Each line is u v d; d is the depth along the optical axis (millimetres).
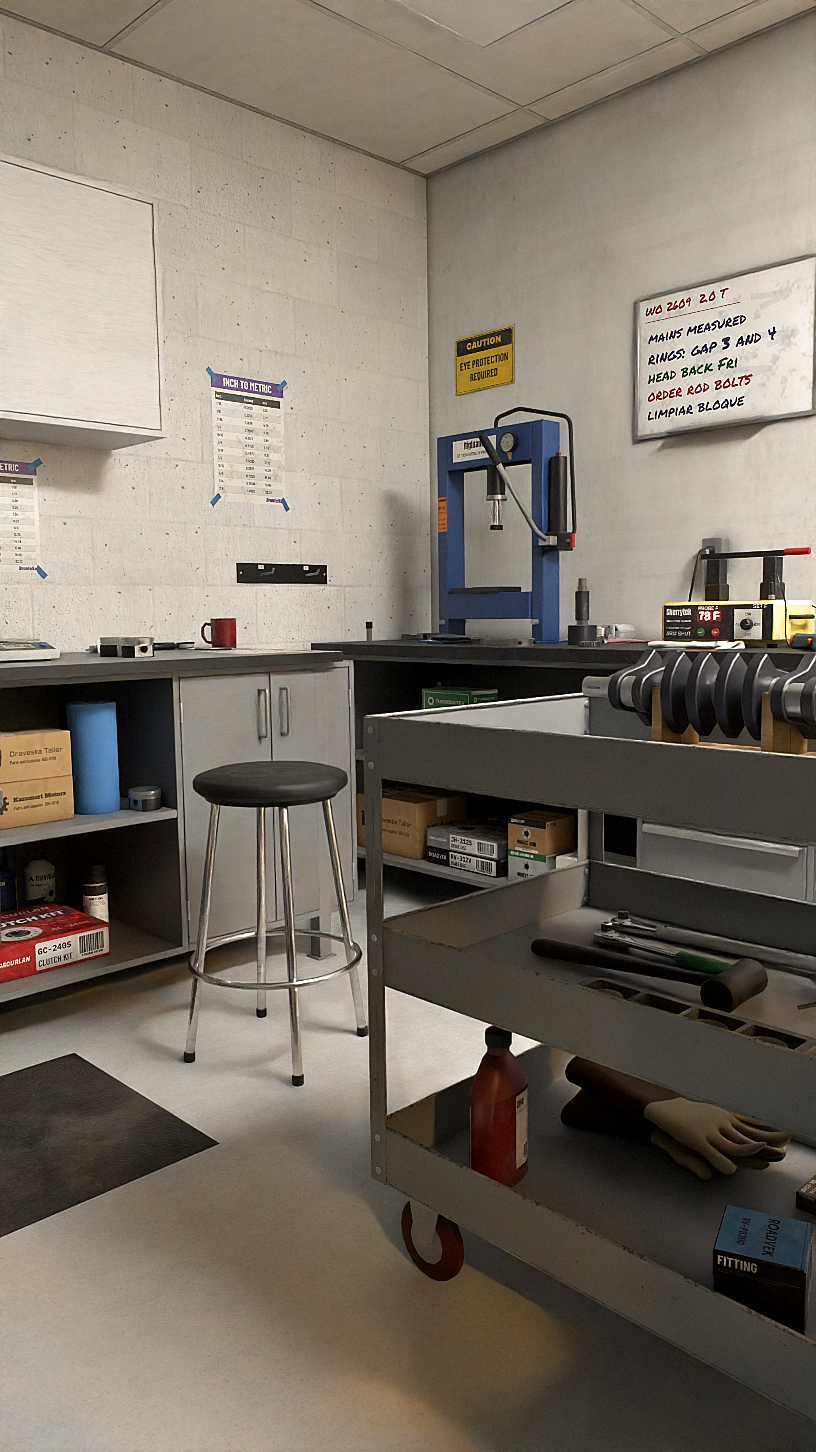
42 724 3114
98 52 3159
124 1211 1793
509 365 3895
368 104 3519
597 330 3611
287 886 2265
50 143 3075
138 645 2730
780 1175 1589
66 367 2818
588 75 3347
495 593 3575
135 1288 1588
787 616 2789
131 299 2937
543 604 3445
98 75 3163
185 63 3241
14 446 3059
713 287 3281
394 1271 1620
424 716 1615
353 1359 1431
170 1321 1513
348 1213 1778
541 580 3439
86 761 2643
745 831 1112
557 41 3144
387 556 4109
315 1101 2186
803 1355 1113
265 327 3642
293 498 3773
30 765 2523
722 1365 1186
